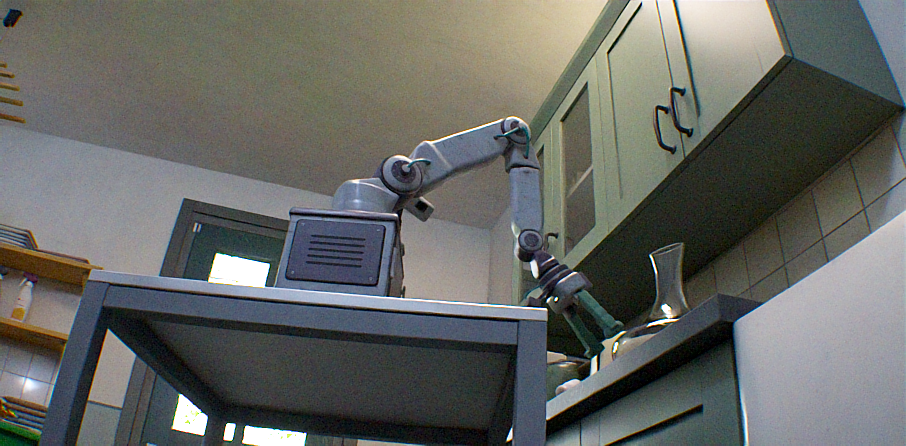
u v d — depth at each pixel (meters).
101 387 2.927
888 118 1.202
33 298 3.021
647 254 1.748
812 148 1.312
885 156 1.204
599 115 1.898
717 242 1.669
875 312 0.514
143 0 2.610
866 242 0.542
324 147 3.432
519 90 2.961
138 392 2.960
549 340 2.254
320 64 2.906
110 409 2.891
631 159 1.658
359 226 0.971
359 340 0.724
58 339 2.762
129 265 3.270
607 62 1.919
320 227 0.969
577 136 2.363
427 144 1.197
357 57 2.855
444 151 1.211
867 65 1.195
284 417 1.152
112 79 3.054
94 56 2.915
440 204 3.817
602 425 0.998
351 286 0.922
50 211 3.270
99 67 2.981
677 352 0.807
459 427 1.143
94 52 2.891
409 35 2.724
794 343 0.609
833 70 1.132
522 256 1.215
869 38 1.264
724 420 0.718
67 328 3.009
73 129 3.425
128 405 2.915
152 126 3.366
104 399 2.905
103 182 3.448
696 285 1.807
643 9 1.737
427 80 2.951
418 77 2.938
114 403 2.911
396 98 3.069
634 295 1.964
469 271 3.844
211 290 0.727
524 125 1.305
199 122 3.315
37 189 3.304
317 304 0.723
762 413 0.629
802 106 1.208
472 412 1.051
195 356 0.930
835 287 0.570
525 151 1.305
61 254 2.953
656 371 0.870
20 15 2.667
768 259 1.524
